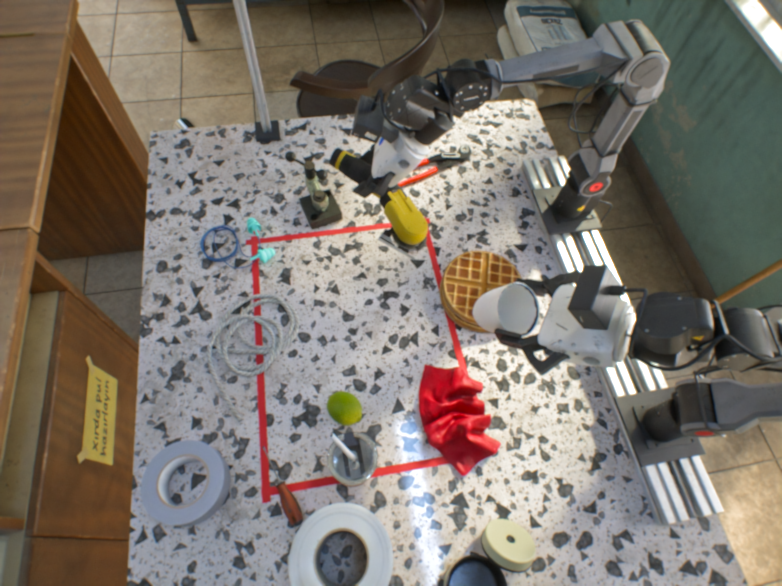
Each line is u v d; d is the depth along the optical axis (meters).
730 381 0.775
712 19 1.765
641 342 0.592
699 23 1.823
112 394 1.172
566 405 0.966
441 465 0.899
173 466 0.846
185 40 2.518
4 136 0.986
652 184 2.179
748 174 1.703
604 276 0.582
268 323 1.006
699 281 1.981
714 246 1.891
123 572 1.112
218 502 0.820
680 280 2.030
